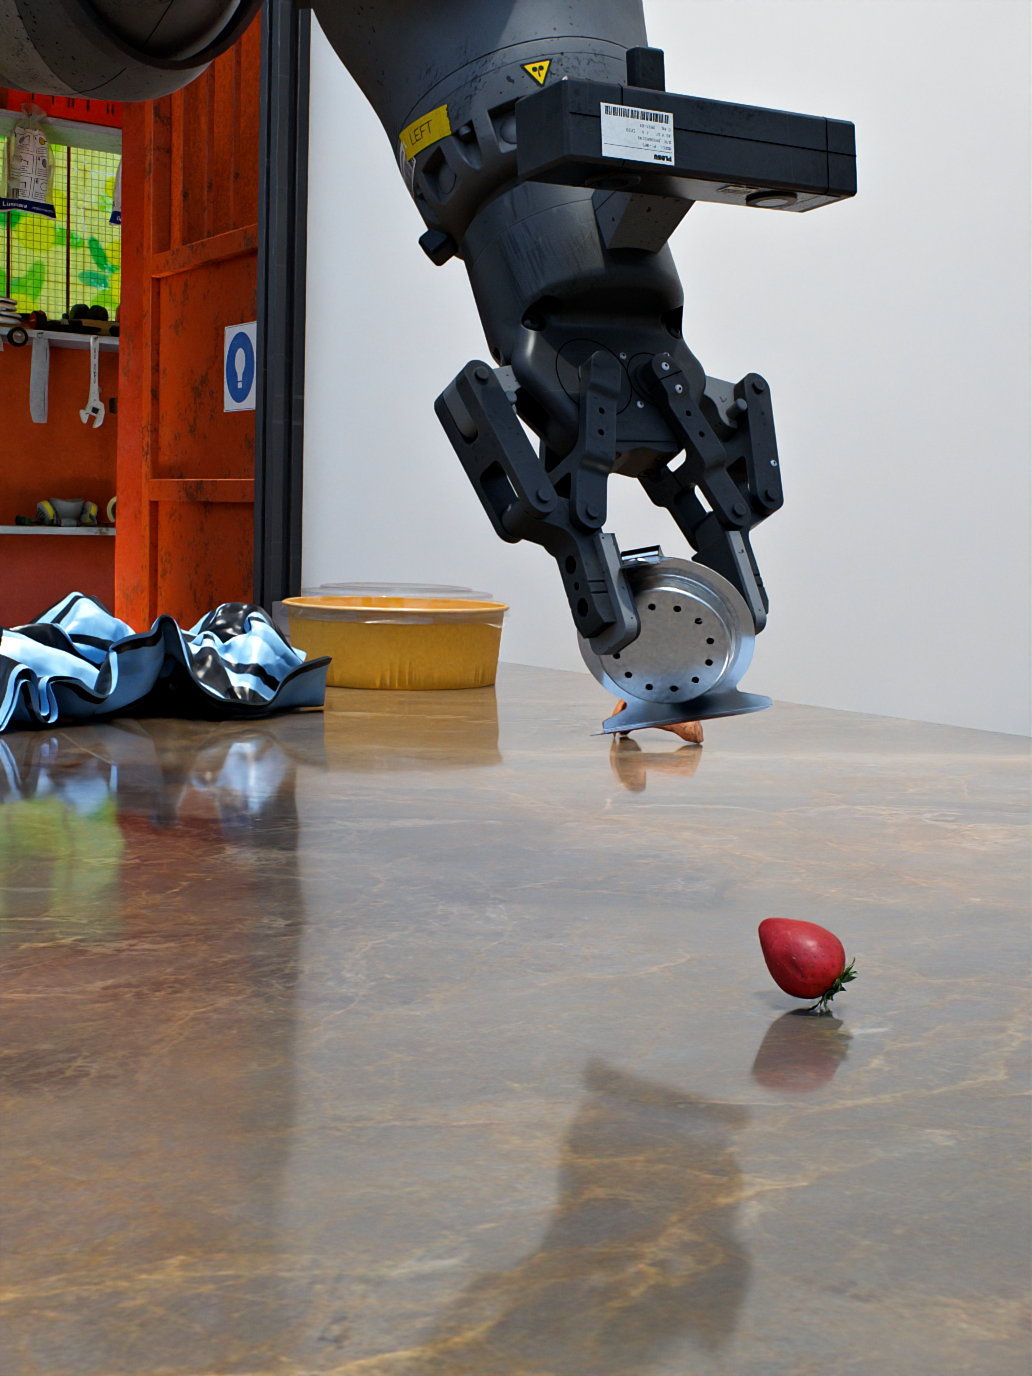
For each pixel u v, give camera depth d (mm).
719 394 640
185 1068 417
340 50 654
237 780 858
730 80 1325
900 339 1205
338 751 971
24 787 818
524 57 599
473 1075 419
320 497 1832
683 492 625
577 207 597
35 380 5403
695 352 1369
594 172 539
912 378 1198
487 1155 367
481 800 820
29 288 5833
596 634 577
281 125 1797
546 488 568
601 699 1287
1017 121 1120
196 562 2940
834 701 1269
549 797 834
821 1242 327
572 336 604
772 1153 373
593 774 913
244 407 2748
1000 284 1136
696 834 748
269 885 622
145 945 533
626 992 496
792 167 572
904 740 1094
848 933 575
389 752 973
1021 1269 317
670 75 1378
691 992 498
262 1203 338
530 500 564
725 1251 322
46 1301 293
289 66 1796
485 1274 309
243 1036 444
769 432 634
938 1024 473
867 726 1164
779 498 623
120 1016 458
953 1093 415
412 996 486
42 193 5315
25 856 660
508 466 567
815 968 474
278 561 1849
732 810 812
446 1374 273
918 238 1188
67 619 1156
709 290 1353
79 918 564
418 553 1690
